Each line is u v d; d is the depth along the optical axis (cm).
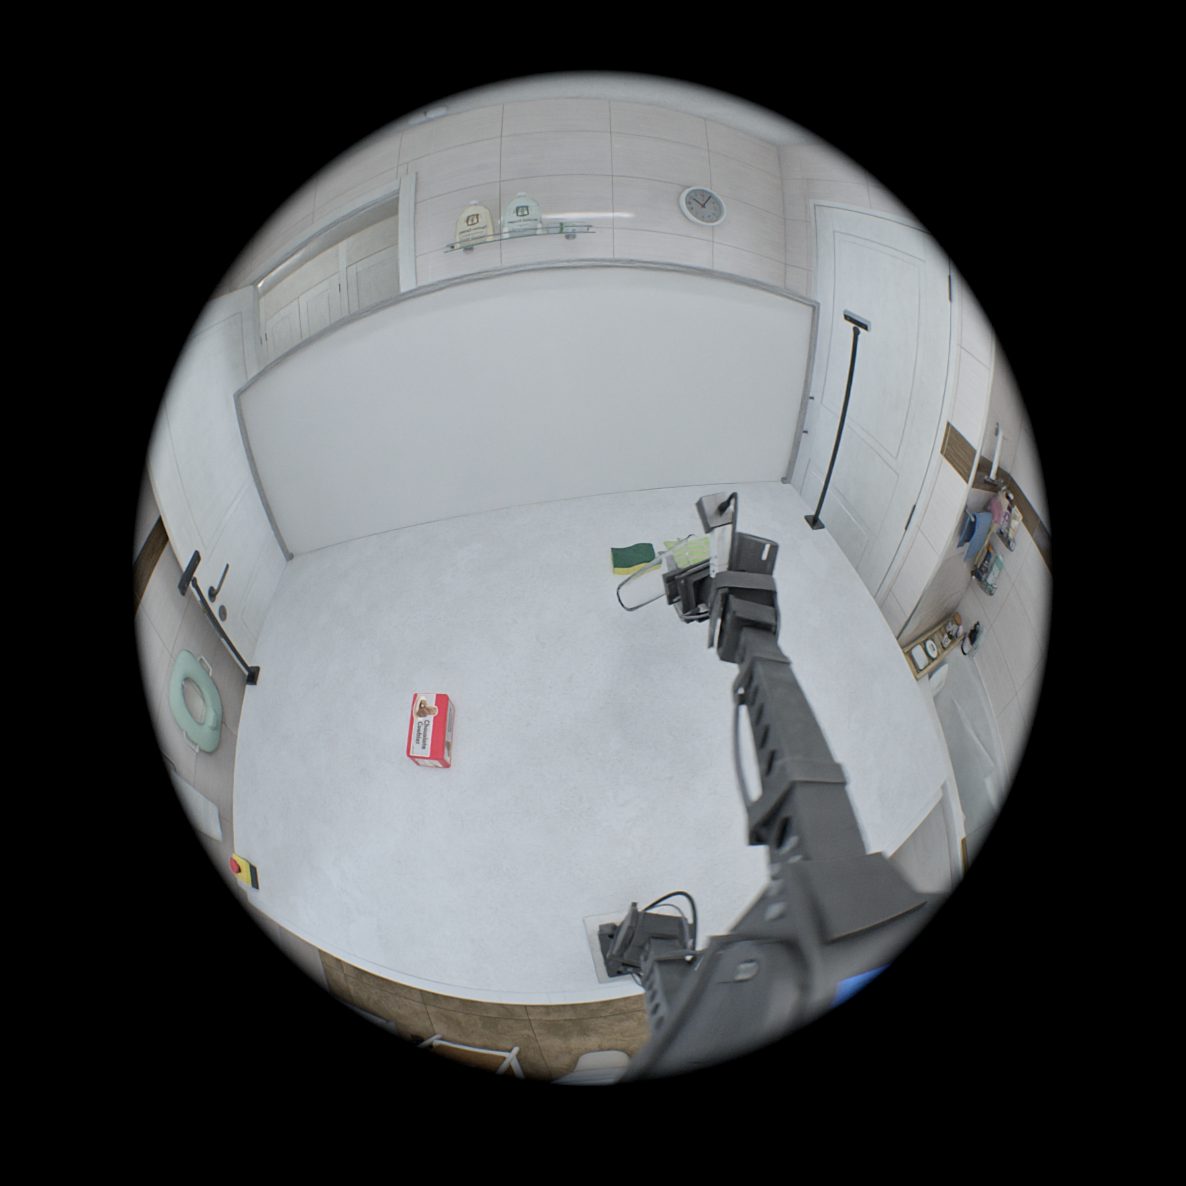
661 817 55.6
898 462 82.4
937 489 65.7
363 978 51.5
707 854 49.9
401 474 97.2
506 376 86.8
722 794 57.4
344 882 39.5
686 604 55.2
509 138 54.7
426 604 87.9
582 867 49.8
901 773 50.6
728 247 99.0
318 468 86.7
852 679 69.9
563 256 99.1
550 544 101.4
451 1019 50.1
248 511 92.0
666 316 82.2
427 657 77.7
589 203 84.3
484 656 78.3
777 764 15.7
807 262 88.2
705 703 70.2
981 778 55.4
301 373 65.7
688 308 81.0
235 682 87.4
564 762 63.2
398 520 106.7
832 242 67.5
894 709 62.2
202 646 66.6
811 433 127.9
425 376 81.0
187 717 43.3
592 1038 51.6
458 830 53.0
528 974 34.1
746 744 63.5
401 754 61.9
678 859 49.9
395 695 70.8
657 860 50.2
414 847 49.3
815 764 13.8
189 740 42.3
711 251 100.8
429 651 78.8
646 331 84.7
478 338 78.2
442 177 61.8
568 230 85.7
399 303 65.2
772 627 34.9
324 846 43.7
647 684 73.7
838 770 13.1
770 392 100.3
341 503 96.9
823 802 11.2
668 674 75.0
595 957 36.8
